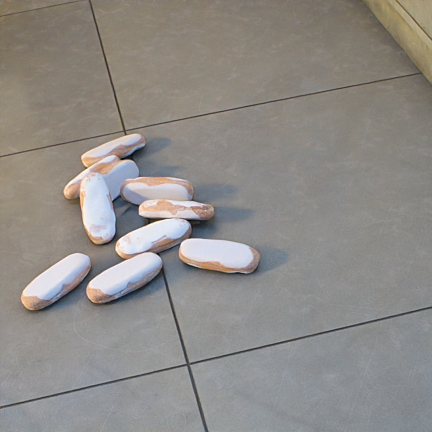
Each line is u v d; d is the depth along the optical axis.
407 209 1.364
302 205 1.391
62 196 1.461
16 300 1.285
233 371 1.152
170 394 1.133
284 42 1.781
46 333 1.231
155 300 1.261
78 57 1.807
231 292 1.261
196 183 1.456
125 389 1.145
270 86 1.660
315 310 1.221
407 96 1.599
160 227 1.333
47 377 1.171
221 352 1.178
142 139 1.519
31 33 1.908
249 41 1.796
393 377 1.123
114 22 1.910
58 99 1.690
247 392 1.125
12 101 1.700
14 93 1.722
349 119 1.558
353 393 1.109
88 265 1.292
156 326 1.223
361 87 1.633
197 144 1.538
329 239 1.327
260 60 1.735
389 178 1.424
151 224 1.342
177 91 1.674
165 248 1.332
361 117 1.560
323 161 1.472
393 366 1.136
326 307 1.224
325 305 1.227
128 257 1.317
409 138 1.502
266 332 1.198
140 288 1.282
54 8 1.990
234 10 1.905
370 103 1.591
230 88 1.666
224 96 1.647
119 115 1.629
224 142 1.536
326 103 1.602
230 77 1.696
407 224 1.338
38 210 1.438
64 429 1.105
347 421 1.078
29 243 1.378
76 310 1.260
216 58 1.755
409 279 1.251
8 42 1.886
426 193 1.389
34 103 1.687
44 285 1.261
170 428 1.093
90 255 1.345
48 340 1.220
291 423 1.083
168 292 1.273
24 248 1.370
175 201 1.351
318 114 1.577
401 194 1.392
